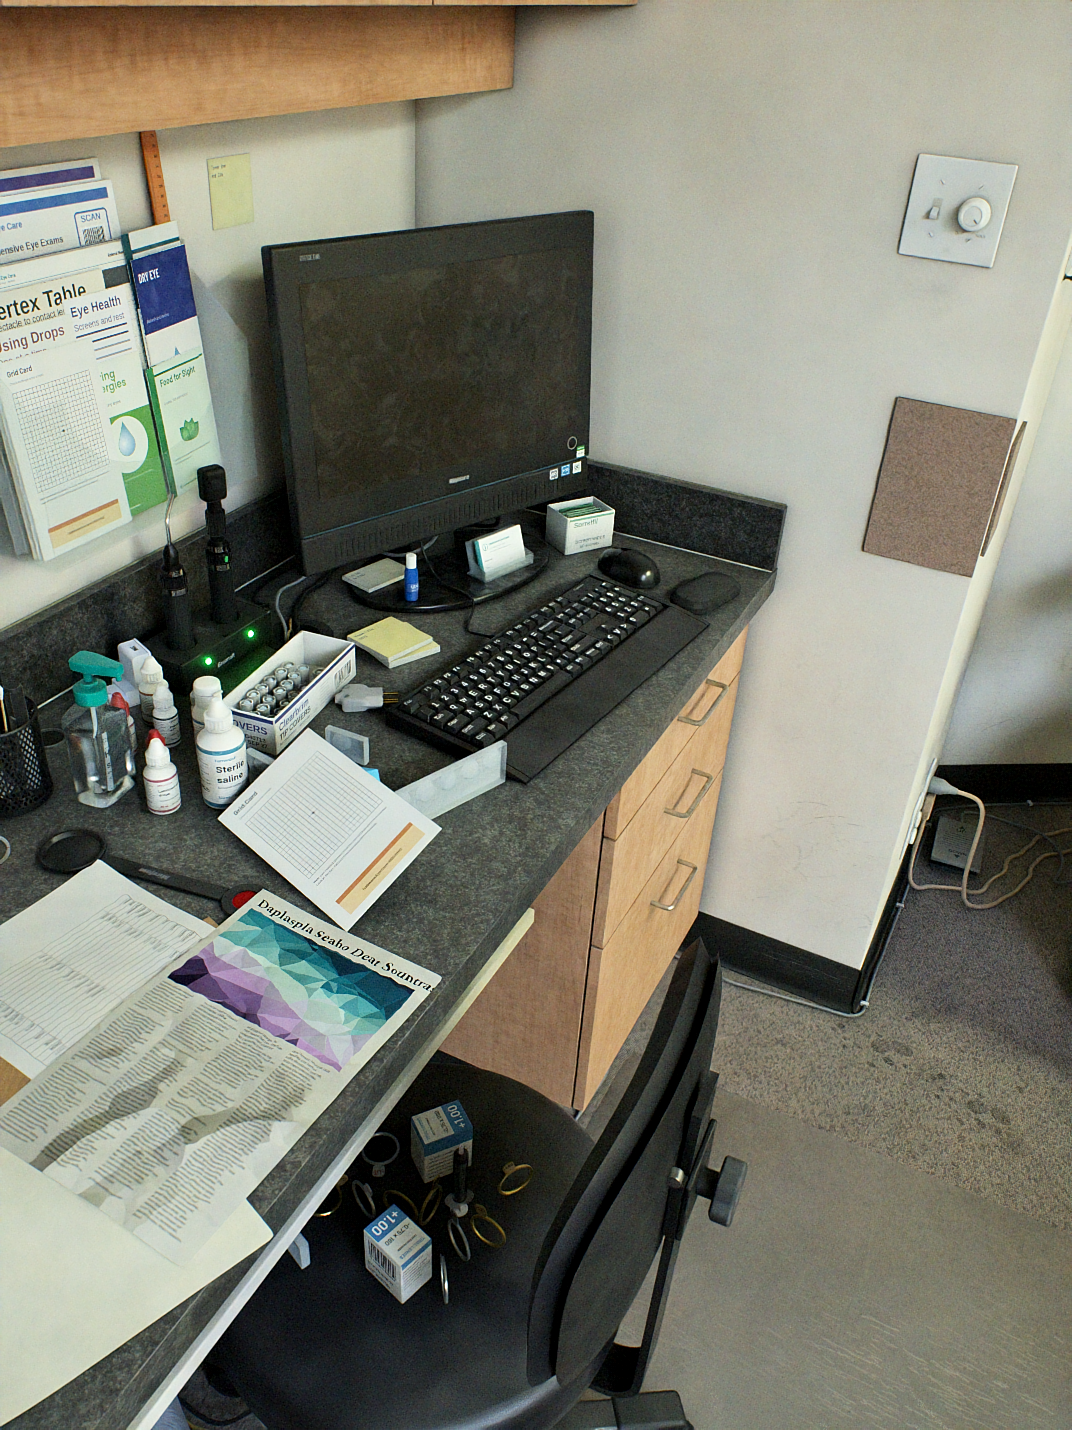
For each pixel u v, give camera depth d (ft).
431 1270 3.433
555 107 5.195
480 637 4.999
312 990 3.245
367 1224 3.586
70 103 3.195
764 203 4.991
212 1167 2.764
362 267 4.506
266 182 4.728
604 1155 2.604
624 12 4.885
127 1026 3.079
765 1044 6.625
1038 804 8.710
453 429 5.107
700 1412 4.909
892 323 4.987
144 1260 2.567
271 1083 2.968
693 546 5.836
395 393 4.825
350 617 5.078
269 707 4.290
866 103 4.645
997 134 4.496
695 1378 5.026
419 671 4.734
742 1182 2.975
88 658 3.670
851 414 5.245
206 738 3.789
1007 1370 5.135
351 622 5.041
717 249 5.169
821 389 5.253
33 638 4.235
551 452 5.578
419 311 4.760
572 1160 3.829
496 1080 4.103
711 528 5.745
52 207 3.811
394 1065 3.136
